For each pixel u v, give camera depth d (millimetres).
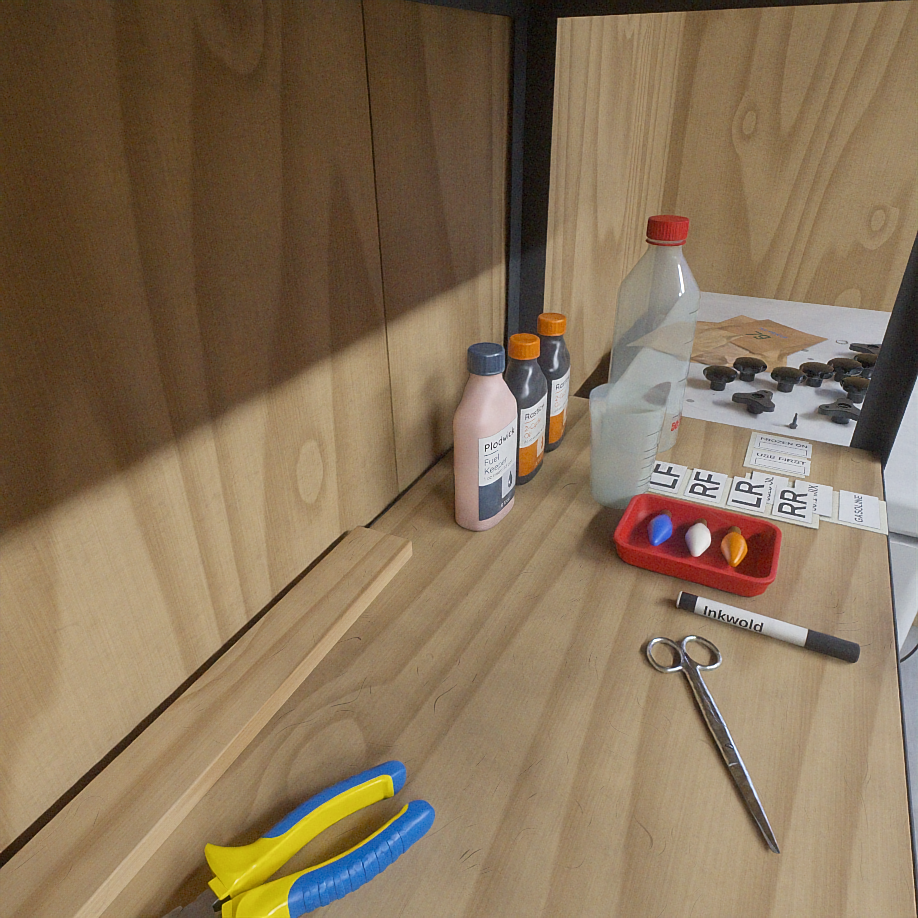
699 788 407
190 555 456
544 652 504
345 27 482
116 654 418
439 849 377
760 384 1101
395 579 579
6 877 350
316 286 515
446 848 377
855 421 981
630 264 1438
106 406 374
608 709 458
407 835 368
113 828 372
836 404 974
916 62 1276
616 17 1009
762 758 424
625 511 621
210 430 448
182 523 443
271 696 451
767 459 746
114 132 344
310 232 495
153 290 385
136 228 367
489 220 765
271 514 525
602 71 1005
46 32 305
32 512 348
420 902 353
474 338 797
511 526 645
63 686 388
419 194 619
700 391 1080
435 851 376
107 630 407
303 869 368
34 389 335
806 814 392
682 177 1547
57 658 380
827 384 1097
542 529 640
